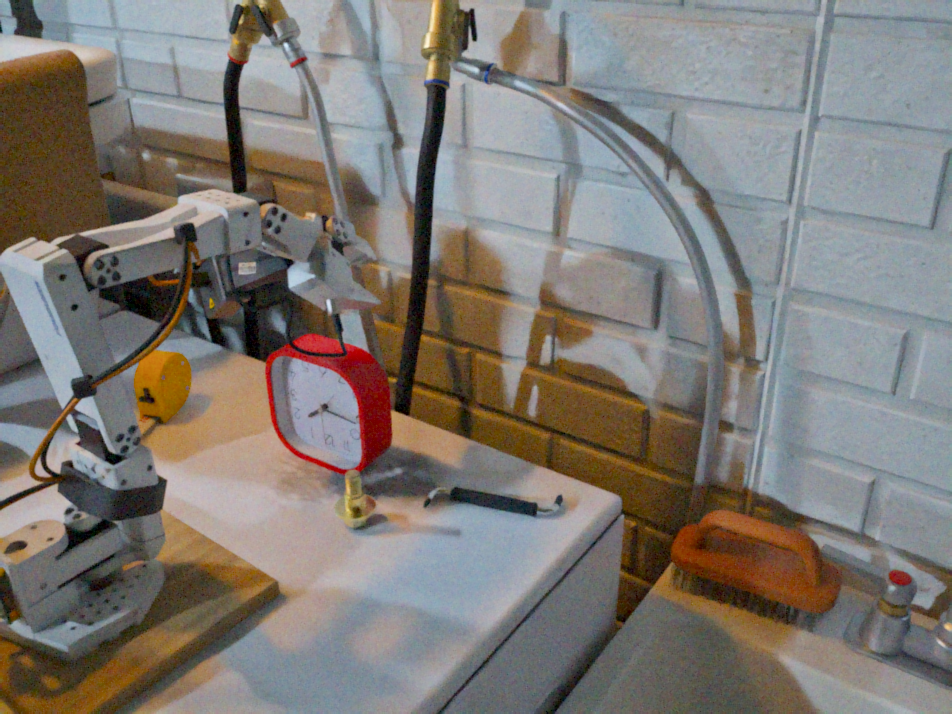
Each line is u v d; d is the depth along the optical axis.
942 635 0.753
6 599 0.594
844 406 0.825
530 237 0.959
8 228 0.852
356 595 0.674
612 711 0.768
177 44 1.161
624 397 0.970
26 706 0.569
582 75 0.847
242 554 0.716
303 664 0.615
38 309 0.553
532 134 0.903
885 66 0.697
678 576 0.882
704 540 0.852
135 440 0.614
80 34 1.266
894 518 0.839
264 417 0.897
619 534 0.792
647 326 0.913
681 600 0.853
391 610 0.660
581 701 0.750
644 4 0.792
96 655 0.606
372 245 1.092
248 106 1.122
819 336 0.813
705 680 0.845
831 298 0.798
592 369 0.974
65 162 0.891
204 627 0.627
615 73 0.828
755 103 0.765
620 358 0.947
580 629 0.775
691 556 0.847
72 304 0.546
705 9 0.763
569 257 0.935
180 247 0.597
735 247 0.826
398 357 1.142
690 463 0.948
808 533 0.899
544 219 0.935
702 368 0.895
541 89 0.812
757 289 0.835
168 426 0.885
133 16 1.183
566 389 1.005
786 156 0.768
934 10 0.664
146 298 1.419
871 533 0.864
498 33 0.881
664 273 0.884
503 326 1.023
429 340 1.101
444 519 0.752
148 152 1.284
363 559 0.709
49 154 0.873
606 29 0.816
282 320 1.249
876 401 0.810
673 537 1.006
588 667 0.817
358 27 0.976
